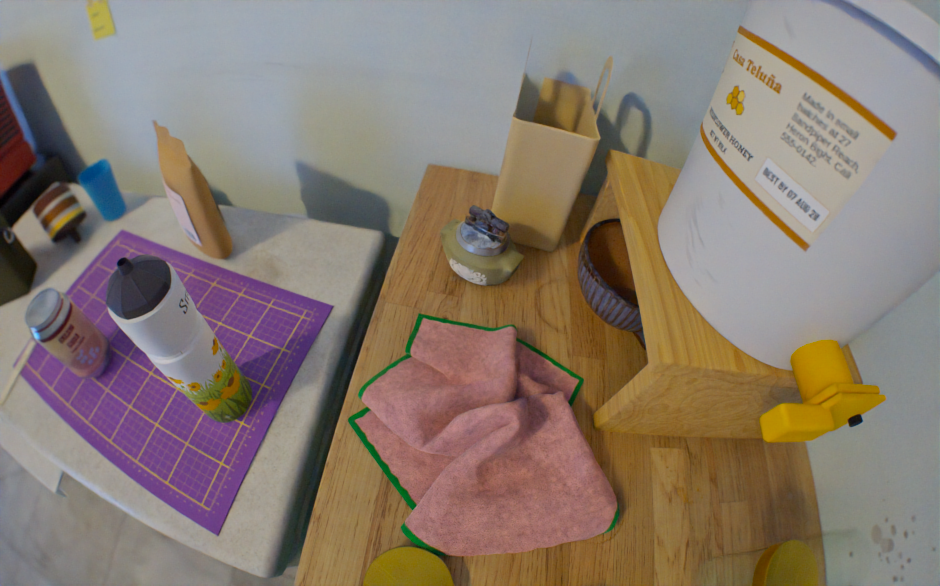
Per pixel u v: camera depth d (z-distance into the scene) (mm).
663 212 316
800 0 122
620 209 355
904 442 201
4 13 313
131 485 275
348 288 487
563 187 415
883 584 152
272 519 295
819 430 160
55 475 257
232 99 535
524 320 416
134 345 375
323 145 597
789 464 321
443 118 539
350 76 499
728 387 252
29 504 655
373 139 580
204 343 273
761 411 284
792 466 319
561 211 439
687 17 367
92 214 508
